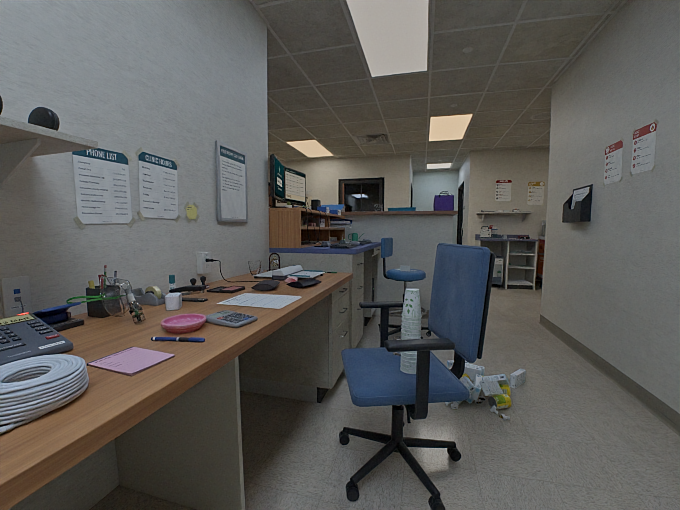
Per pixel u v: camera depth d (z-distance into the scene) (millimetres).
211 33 1666
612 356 2071
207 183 1687
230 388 1005
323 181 6678
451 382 1151
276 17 2189
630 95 1921
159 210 1373
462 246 1230
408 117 4176
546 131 4648
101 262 1123
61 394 471
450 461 1345
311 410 1747
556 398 1847
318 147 5705
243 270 2058
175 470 1103
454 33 2360
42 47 905
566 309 2786
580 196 2536
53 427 433
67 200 1002
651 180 1739
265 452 1403
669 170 1601
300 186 3013
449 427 1588
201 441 1058
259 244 2255
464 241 6470
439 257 1430
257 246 2228
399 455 1387
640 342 1799
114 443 1177
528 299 4611
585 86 2491
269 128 4651
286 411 1735
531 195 5668
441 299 1365
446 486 1208
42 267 936
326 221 3159
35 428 428
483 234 5704
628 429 1527
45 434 416
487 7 2062
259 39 2159
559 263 2961
